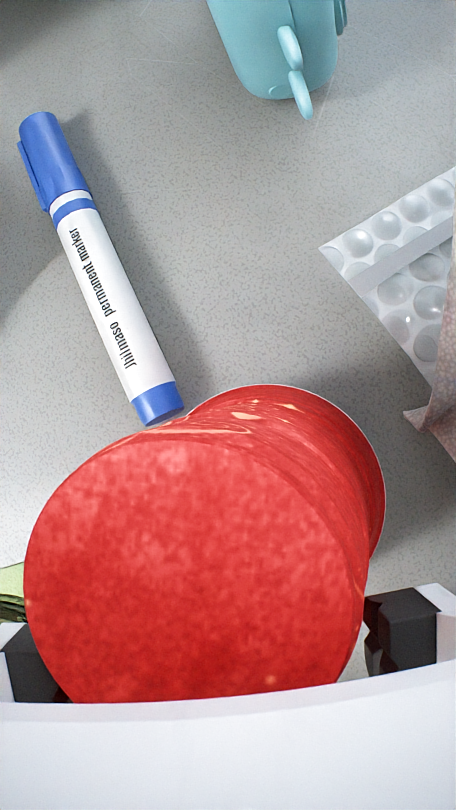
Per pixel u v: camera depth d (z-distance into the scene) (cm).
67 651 7.0
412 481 16.7
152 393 16.9
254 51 14.4
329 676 6.3
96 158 19.8
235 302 18.3
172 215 19.0
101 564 7.0
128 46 20.1
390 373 17.1
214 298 18.4
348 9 18.4
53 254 19.8
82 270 17.7
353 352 17.4
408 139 17.6
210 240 18.6
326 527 6.5
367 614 9.1
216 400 17.6
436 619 7.7
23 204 20.3
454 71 17.4
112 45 20.2
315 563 6.5
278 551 6.6
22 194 20.3
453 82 17.4
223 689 6.6
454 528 16.3
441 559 16.3
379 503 16.2
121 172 19.5
